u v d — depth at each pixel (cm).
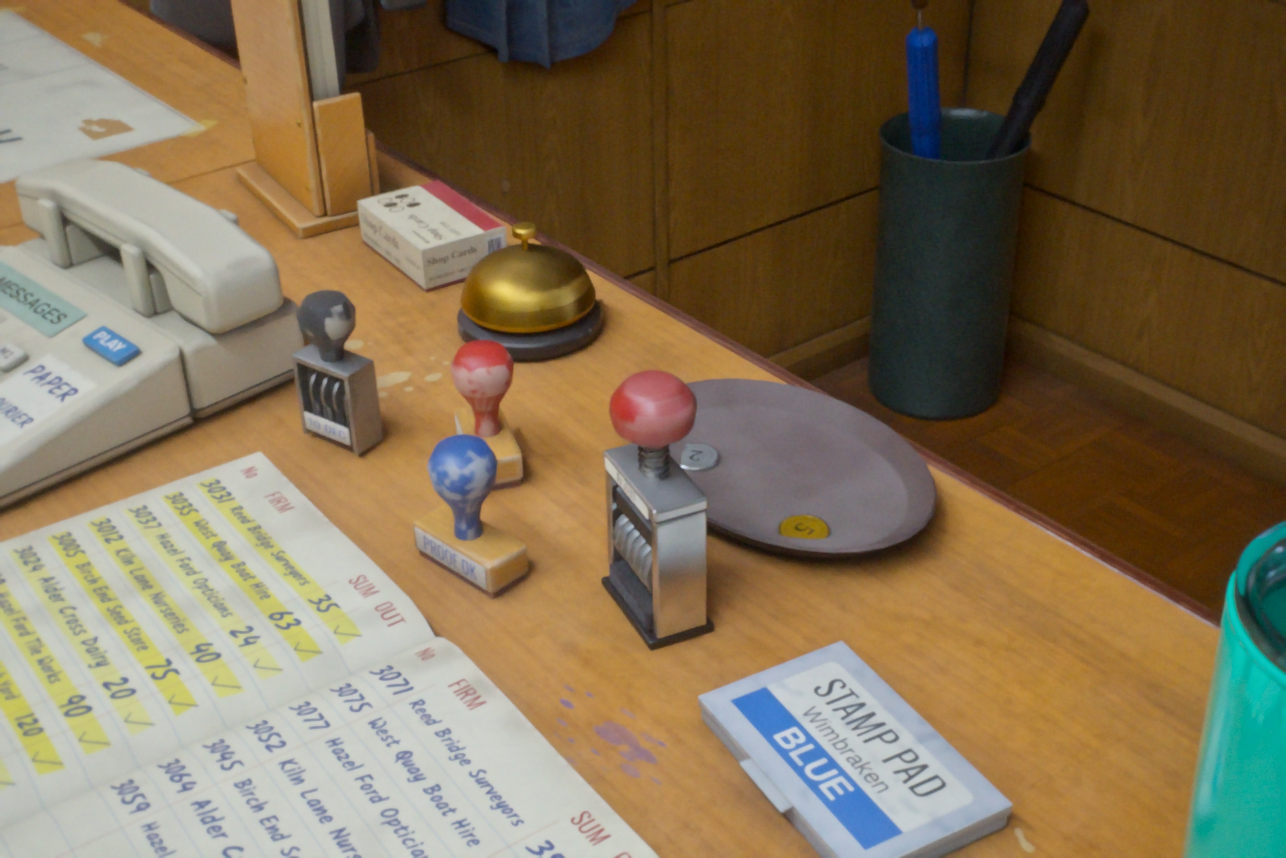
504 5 202.7
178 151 120.6
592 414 86.8
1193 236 246.4
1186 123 240.6
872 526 76.3
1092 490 246.9
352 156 106.1
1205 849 45.3
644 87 229.5
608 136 229.1
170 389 84.0
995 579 73.7
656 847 60.0
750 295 261.3
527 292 90.6
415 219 102.0
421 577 74.6
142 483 81.8
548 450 83.8
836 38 249.5
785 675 66.3
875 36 254.8
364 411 82.6
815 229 264.6
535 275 91.1
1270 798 41.9
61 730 63.2
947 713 66.0
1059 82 257.0
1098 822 60.7
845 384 275.9
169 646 67.6
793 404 84.9
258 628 68.5
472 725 63.1
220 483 78.7
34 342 86.3
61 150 121.2
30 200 93.6
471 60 209.5
